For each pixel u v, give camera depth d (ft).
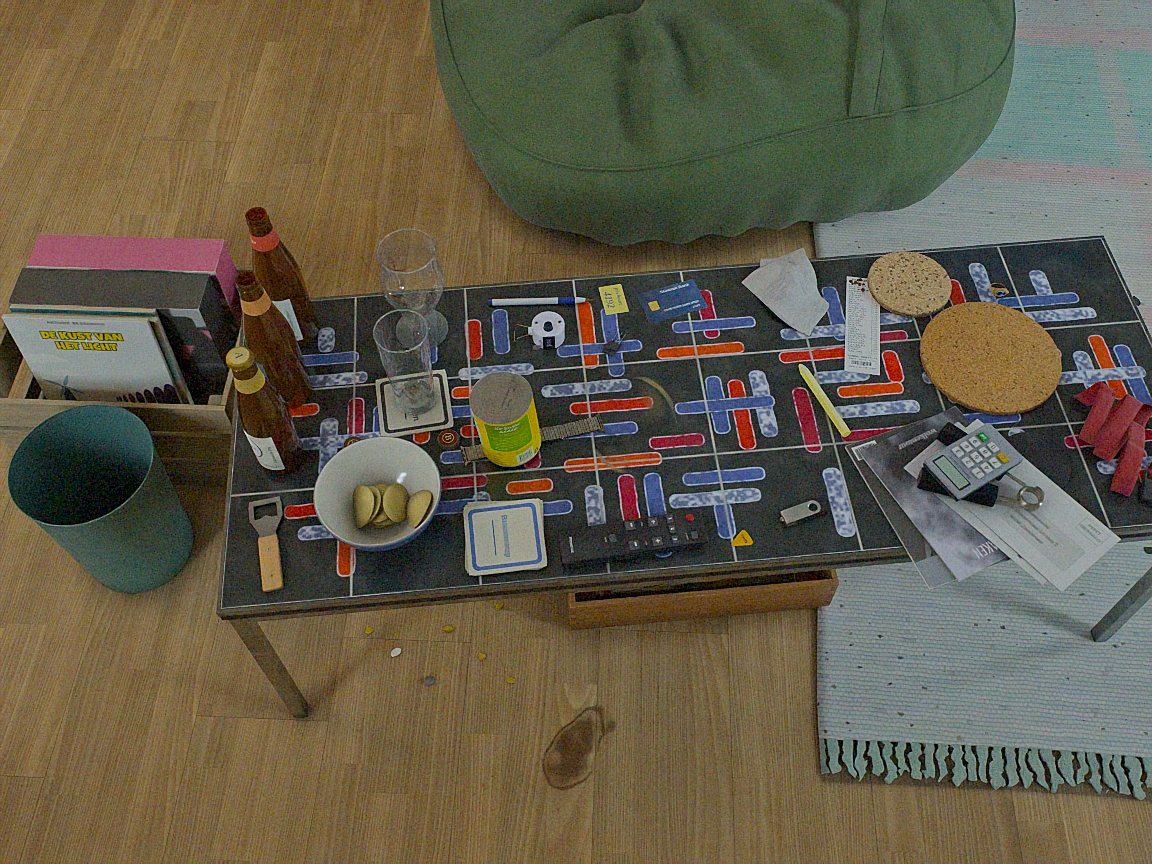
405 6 8.297
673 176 6.248
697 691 5.427
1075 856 5.001
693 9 6.432
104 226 7.114
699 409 4.758
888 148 6.314
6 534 5.918
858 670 5.462
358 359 4.920
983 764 5.209
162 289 5.543
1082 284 5.110
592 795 5.160
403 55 7.996
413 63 7.948
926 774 5.186
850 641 5.544
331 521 4.343
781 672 5.476
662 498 4.525
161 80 7.867
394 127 7.592
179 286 5.553
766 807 5.126
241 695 5.430
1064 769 5.194
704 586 5.577
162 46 8.067
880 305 5.056
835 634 5.564
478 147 6.598
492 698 5.414
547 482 4.571
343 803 5.148
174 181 7.327
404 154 7.450
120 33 8.149
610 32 6.571
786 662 5.504
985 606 5.641
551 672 5.484
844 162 6.341
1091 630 5.551
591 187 6.309
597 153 6.284
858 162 6.357
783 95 6.129
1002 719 5.325
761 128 6.166
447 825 5.091
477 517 4.463
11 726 5.354
